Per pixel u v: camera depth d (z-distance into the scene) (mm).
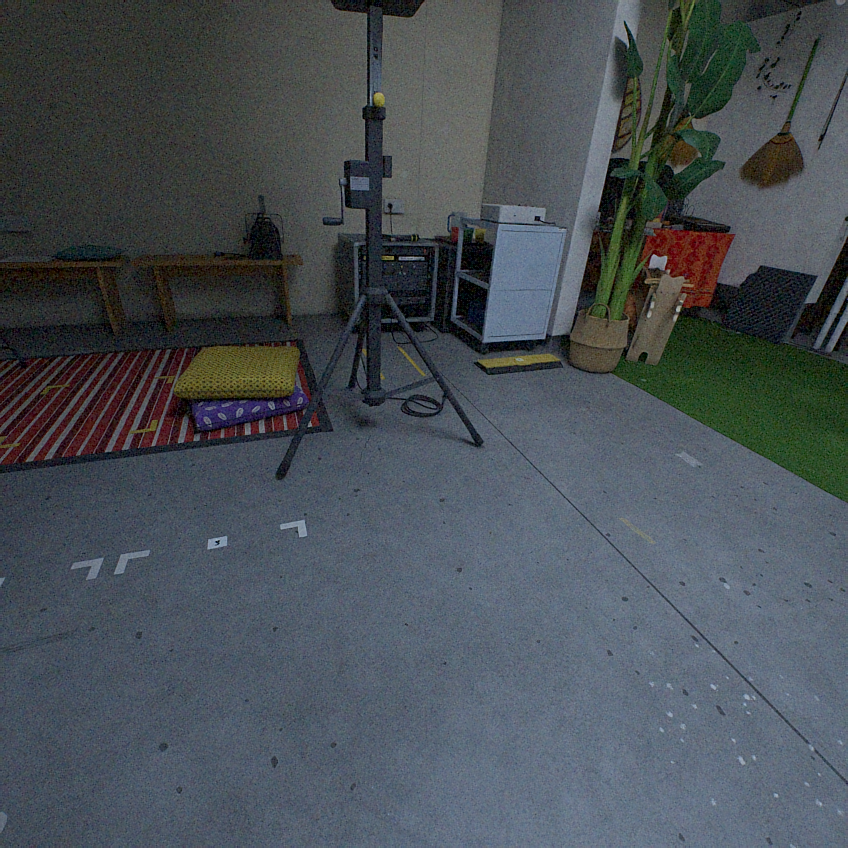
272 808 662
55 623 912
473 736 773
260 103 2502
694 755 760
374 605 1010
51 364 2117
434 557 1155
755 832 662
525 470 1547
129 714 766
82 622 919
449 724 789
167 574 1049
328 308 3241
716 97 1777
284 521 1242
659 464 1634
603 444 1745
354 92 2640
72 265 2318
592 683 872
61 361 2158
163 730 748
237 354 1844
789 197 3119
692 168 2117
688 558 1202
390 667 880
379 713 799
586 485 1487
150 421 1685
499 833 652
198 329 2747
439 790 698
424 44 2643
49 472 1370
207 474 1415
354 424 1770
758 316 3369
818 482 1577
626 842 648
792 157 3027
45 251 2471
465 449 1649
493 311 2435
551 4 2275
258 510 1277
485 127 3010
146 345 2441
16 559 1055
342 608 998
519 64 2607
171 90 2331
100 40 2134
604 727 798
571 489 1461
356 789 692
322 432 1699
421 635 949
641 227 2151
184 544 1139
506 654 920
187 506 1272
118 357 2247
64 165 2320
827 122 2835
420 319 2832
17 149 2217
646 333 2502
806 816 682
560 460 1619
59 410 1717
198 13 2217
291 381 1692
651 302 2264
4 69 2057
